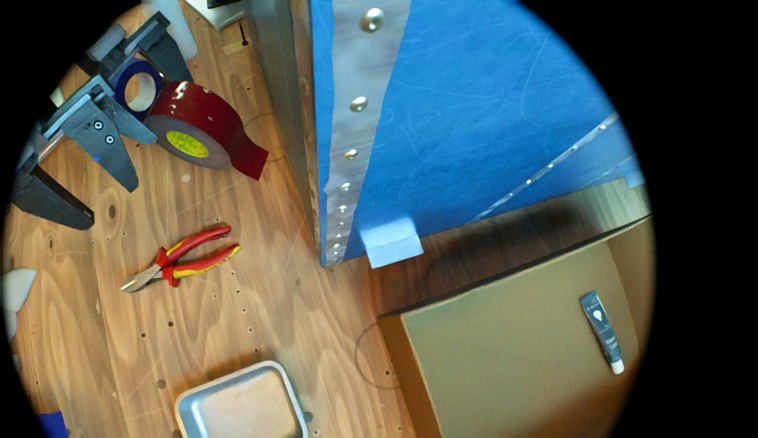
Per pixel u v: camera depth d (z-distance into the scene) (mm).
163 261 342
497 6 58
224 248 370
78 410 327
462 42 70
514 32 68
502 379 340
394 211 204
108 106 270
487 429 329
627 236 337
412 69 76
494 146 143
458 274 368
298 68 91
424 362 343
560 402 335
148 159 392
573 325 353
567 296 360
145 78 375
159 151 395
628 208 392
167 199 381
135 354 343
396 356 308
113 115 277
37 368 335
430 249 373
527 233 380
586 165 234
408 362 264
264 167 391
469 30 66
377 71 74
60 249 366
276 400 335
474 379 340
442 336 349
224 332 350
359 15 56
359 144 108
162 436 326
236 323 352
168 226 374
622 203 393
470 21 63
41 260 363
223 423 329
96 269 362
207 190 384
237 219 377
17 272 344
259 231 374
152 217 376
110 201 380
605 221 386
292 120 164
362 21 57
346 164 120
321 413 335
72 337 345
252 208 380
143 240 370
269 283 362
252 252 369
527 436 327
